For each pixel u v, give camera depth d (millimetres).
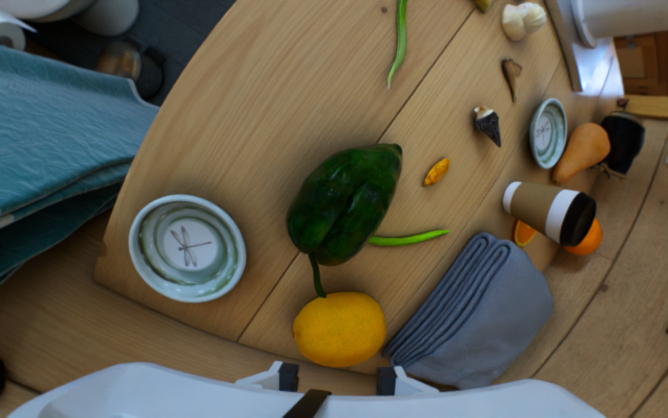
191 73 150
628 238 296
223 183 185
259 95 171
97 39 642
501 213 298
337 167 163
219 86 160
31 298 113
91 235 210
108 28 614
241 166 185
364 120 202
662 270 229
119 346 145
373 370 328
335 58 177
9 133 106
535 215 235
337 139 201
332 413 72
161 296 197
